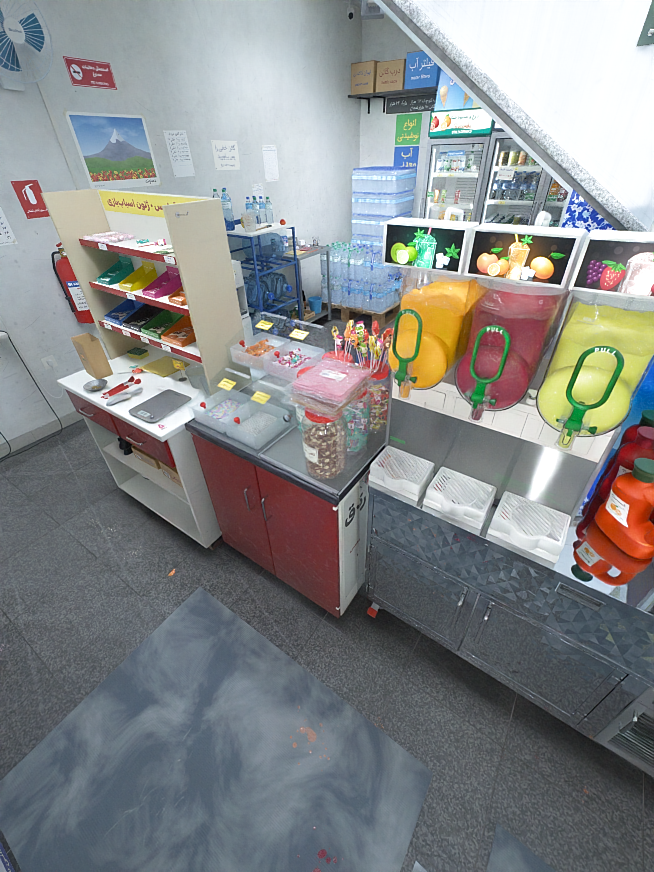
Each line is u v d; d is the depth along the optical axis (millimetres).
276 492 1439
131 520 2278
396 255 889
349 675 1589
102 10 2480
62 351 2885
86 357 1841
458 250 808
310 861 1191
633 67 1042
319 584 1627
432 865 1185
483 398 893
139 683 1584
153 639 1721
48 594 1915
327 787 1319
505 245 755
